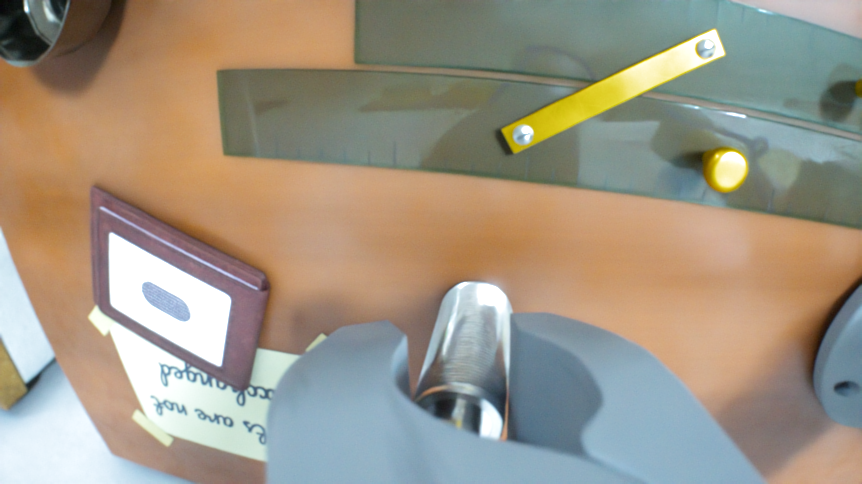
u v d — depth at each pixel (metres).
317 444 0.067
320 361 0.099
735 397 0.199
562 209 0.175
